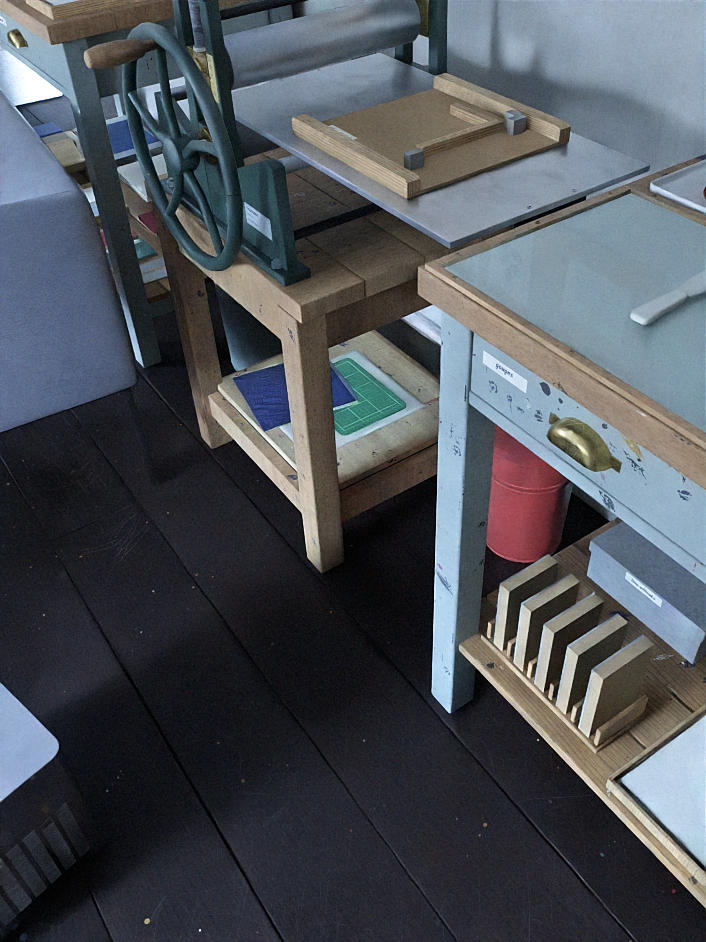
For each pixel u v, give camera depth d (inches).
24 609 71.24
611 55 56.51
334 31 57.09
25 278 63.06
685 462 30.92
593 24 56.68
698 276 37.27
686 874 45.80
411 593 70.63
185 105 116.20
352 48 58.37
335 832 56.41
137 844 56.43
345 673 65.30
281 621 69.14
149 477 81.18
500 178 48.29
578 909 52.28
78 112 77.01
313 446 63.37
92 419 89.22
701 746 50.31
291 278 55.91
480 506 49.41
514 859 54.62
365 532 75.84
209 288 95.17
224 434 84.62
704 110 52.56
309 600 70.58
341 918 52.51
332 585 71.63
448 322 41.78
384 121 54.47
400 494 79.14
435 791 58.15
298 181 67.65
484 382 41.53
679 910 51.98
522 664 54.40
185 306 74.15
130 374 72.41
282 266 56.39
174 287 73.79
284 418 76.31
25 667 67.02
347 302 56.53
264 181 53.52
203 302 74.95
